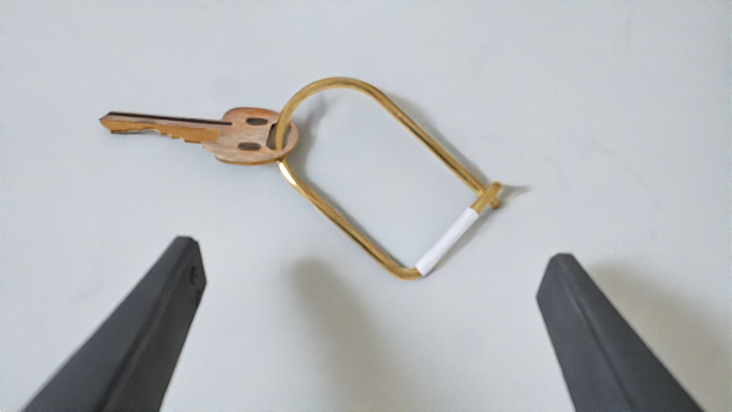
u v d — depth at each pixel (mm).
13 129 126
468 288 124
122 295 115
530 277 127
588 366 77
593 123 144
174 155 128
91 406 62
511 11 155
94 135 128
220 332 115
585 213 134
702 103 151
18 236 117
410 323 120
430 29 150
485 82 145
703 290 130
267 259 121
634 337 76
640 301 127
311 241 124
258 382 112
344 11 149
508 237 130
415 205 130
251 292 118
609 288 128
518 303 124
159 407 78
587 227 133
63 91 131
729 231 137
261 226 124
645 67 153
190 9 144
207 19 143
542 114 144
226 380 111
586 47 153
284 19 146
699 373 123
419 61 146
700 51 158
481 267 126
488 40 151
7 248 116
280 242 123
